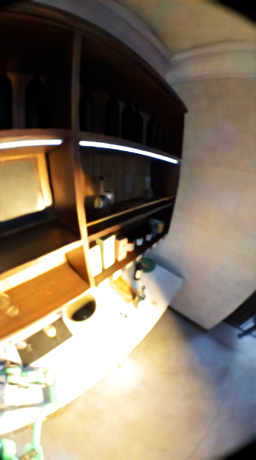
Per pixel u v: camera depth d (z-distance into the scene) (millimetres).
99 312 871
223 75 320
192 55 307
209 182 833
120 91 435
